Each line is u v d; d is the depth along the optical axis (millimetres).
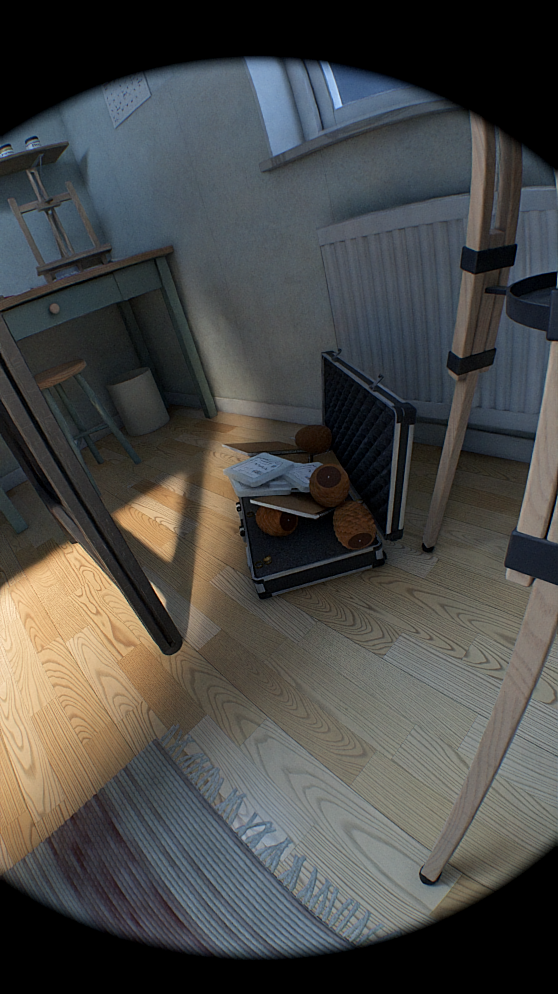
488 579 725
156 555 1077
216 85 940
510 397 847
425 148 731
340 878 422
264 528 865
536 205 595
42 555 1243
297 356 1372
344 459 1027
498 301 425
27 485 1818
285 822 493
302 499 877
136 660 795
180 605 893
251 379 1627
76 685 778
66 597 1029
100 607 960
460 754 502
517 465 976
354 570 823
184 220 1372
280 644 737
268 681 681
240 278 1351
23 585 1130
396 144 766
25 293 1194
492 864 381
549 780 436
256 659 724
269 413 1647
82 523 586
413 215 768
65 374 1298
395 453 681
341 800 498
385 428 746
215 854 474
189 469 1472
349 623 734
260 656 727
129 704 711
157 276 1516
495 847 396
